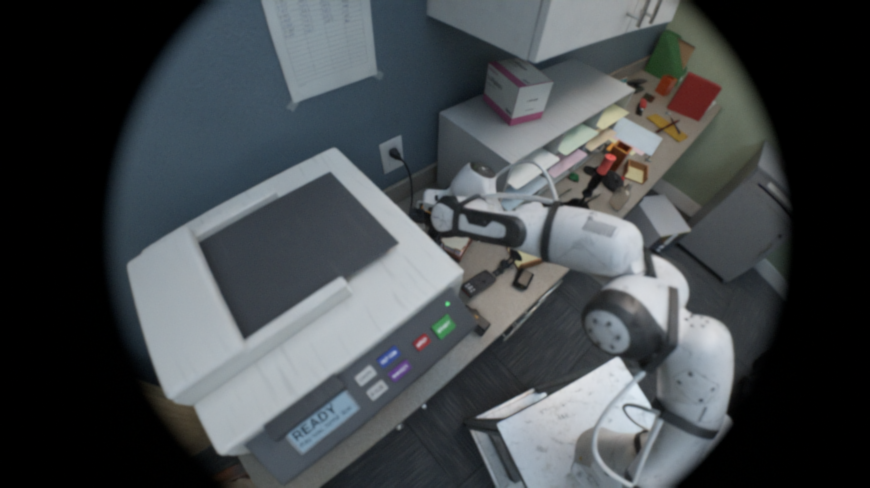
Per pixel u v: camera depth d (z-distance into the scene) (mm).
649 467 399
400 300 478
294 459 387
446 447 1415
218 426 355
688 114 1606
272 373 403
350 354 427
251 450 370
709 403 345
